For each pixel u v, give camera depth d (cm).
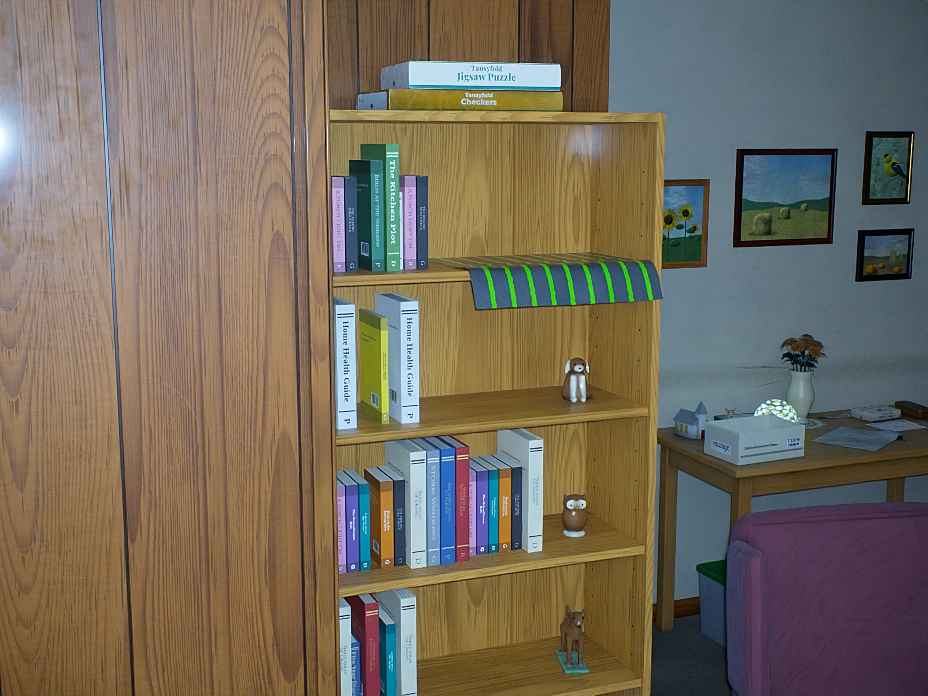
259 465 174.1
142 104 160.2
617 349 252.7
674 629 445.9
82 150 158.3
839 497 478.3
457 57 246.8
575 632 253.7
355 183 219.7
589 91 259.1
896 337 476.4
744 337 449.4
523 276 225.2
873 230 461.4
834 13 441.7
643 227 239.5
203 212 165.4
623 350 250.3
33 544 163.9
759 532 266.3
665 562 437.4
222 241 167.0
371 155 226.4
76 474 164.6
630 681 250.9
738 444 386.7
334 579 180.6
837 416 456.6
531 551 242.7
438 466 232.1
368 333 231.8
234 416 171.6
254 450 173.5
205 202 165.3
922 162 467.5
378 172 219.4
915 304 477.3
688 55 421.8
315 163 169.4
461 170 247.4
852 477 407.2
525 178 253.0
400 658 236.0
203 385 169.2
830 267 459.1
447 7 244.4
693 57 422.7
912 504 275.8
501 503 241.4
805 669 266.2
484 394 254.5
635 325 244.9
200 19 161.3
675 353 439.1
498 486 241.1
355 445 248.2
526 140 251.8
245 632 177.3
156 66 160.2
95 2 156.1
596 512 266.4
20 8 152.9
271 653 179.4
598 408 240.8
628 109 416.4
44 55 154.8
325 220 171.2
